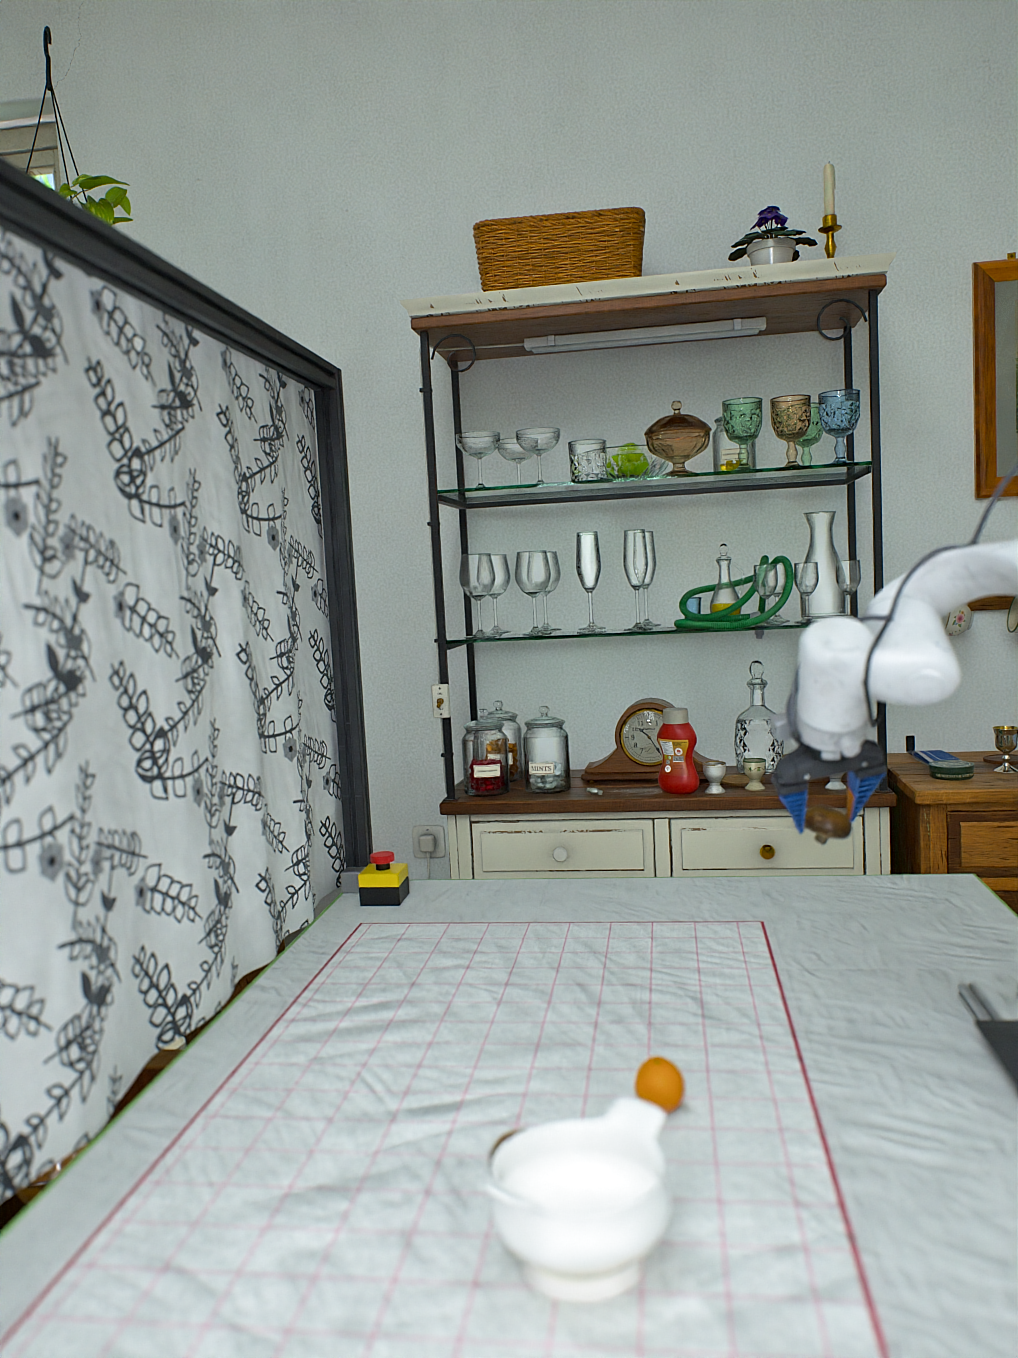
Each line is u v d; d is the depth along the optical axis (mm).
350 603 1834
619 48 2466
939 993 1288
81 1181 972
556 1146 870
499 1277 805
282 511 1671
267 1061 1197
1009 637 2461
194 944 1304
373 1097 1099
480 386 2592
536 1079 1120
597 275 2224
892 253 2051
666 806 2240
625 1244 749
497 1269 815
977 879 1732
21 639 982
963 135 2372
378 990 1390
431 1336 746
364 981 1424
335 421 1805
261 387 1600
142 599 1226
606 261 2216
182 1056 1225
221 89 2618
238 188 2635
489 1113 1054
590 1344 730
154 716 1243
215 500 1431
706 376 2508
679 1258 816
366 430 2646
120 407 1193
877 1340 720
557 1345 731
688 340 2471
